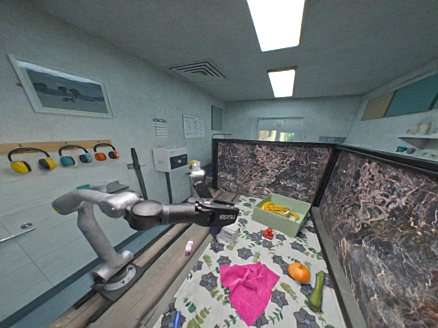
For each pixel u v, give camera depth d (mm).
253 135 3351
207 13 829
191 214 363
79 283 1232
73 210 417
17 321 978
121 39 1086
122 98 1303
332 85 2019
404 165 399
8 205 853
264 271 616
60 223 1085
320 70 1547
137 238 1755
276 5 731
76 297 1129
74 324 447
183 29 962
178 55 1300
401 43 1062
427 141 1160
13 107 802
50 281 1100
